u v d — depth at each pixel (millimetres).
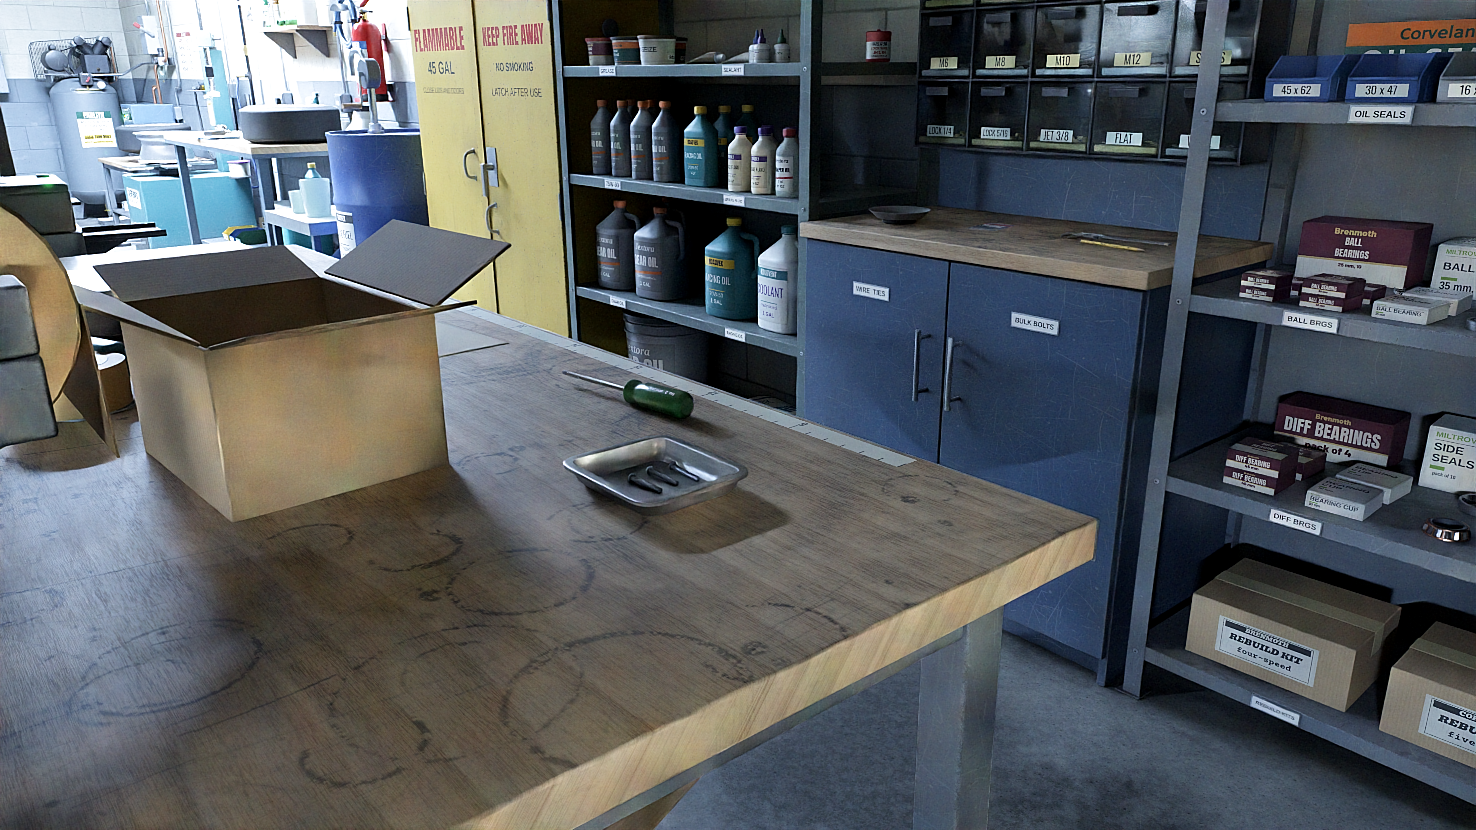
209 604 748
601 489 921
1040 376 2181
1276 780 1952
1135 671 2199
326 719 613
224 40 7481
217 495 897
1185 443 2223
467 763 573
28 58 9386
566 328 3724
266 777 563
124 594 763
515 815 547
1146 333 2008
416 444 982
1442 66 1682
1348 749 2041
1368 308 1815
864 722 2128
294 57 6527
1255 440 2033
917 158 2937
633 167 3290
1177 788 1931
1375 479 1945
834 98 3163
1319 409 2122
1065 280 2090
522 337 1497
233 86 7546
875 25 2987
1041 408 2195
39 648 693
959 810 940
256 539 851
